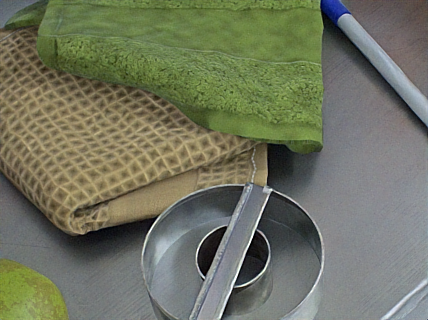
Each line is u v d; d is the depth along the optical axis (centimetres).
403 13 57.0
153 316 47.3
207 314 44.2
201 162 49.8
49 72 53.0
